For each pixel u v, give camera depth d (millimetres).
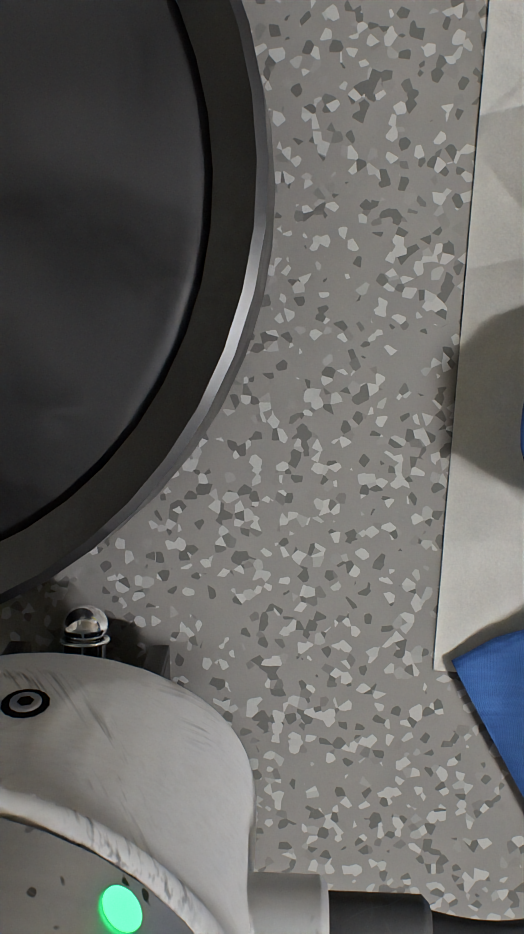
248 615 174
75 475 159
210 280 149
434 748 174
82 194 151
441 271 163
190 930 87
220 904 102
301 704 175
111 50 148
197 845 108
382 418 167
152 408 154
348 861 179
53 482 158
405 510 169
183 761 120
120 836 89
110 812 104
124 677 133
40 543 156
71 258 152
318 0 159
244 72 140
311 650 174
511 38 156
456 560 169
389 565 170
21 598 178
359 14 158
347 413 167
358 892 116
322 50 160
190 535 173
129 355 154
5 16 148
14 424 157
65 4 147
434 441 167
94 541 152
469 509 167
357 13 158
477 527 168
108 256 152
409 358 165
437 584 170
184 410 148
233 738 137
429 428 166
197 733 128
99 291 153
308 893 113
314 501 170
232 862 112
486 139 159
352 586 171
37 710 119
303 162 162
